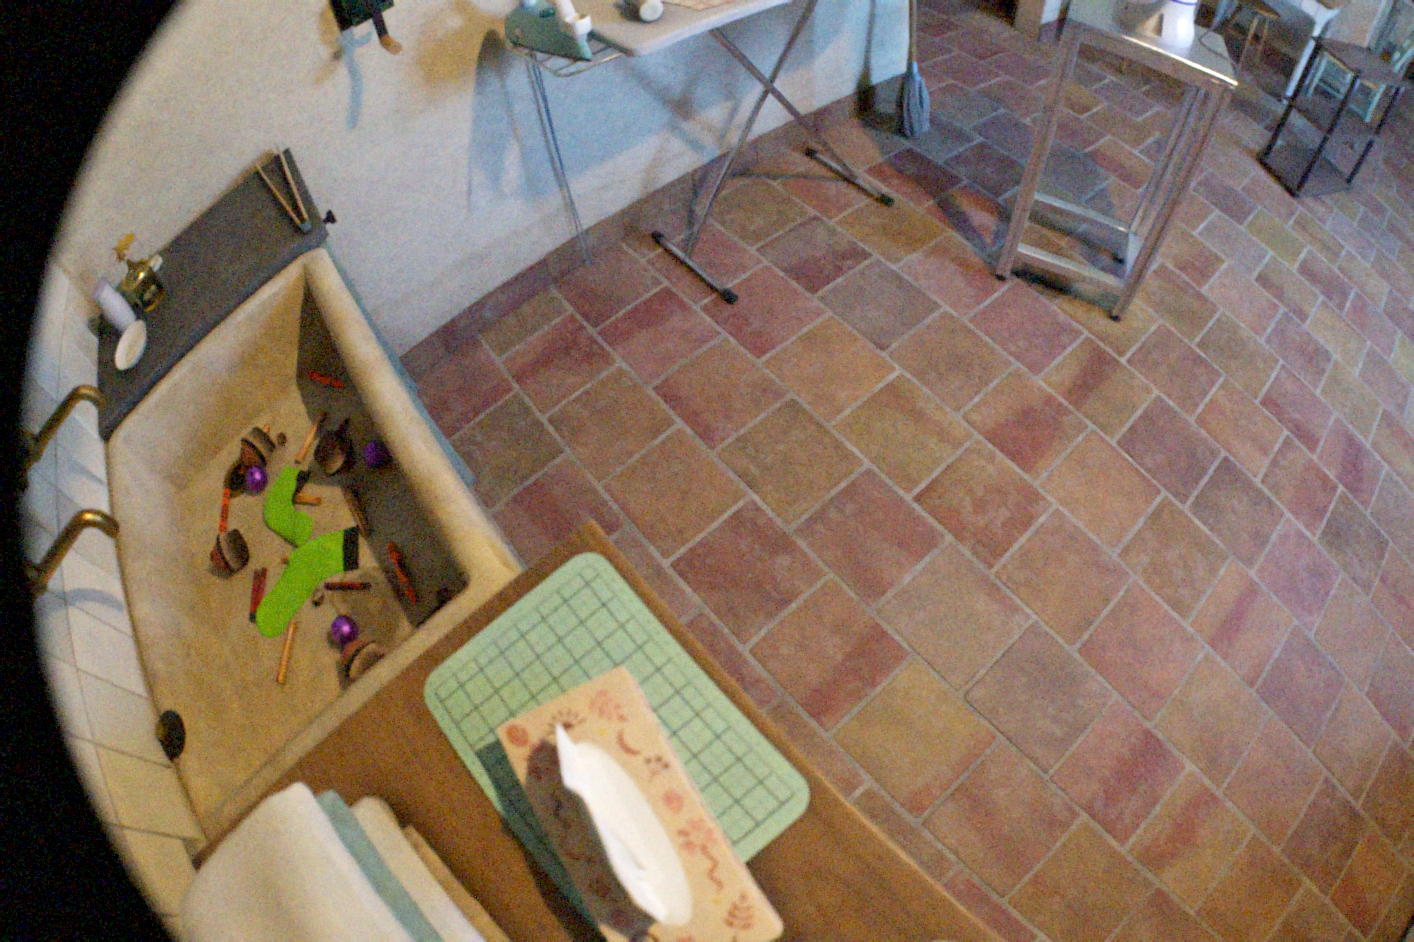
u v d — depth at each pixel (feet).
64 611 1.448
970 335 6.220
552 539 5.231
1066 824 4.289
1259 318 6.545
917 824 4.323
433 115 4.239
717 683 1.892
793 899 1.613
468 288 5.731
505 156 5.030
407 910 1.238
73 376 2.178
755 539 5.276
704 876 1.482
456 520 2.236
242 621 2.604
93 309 2.702
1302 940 3.620
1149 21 3.879
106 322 2.717
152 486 2.569
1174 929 3.833
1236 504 5.477
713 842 1.527
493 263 5.757
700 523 5.327
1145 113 8.362
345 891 1.078
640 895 1.396
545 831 1.660
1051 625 4.988
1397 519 5.419
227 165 3.137
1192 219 7.247
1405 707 4.503
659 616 1.977
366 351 2.591
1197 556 5.247
